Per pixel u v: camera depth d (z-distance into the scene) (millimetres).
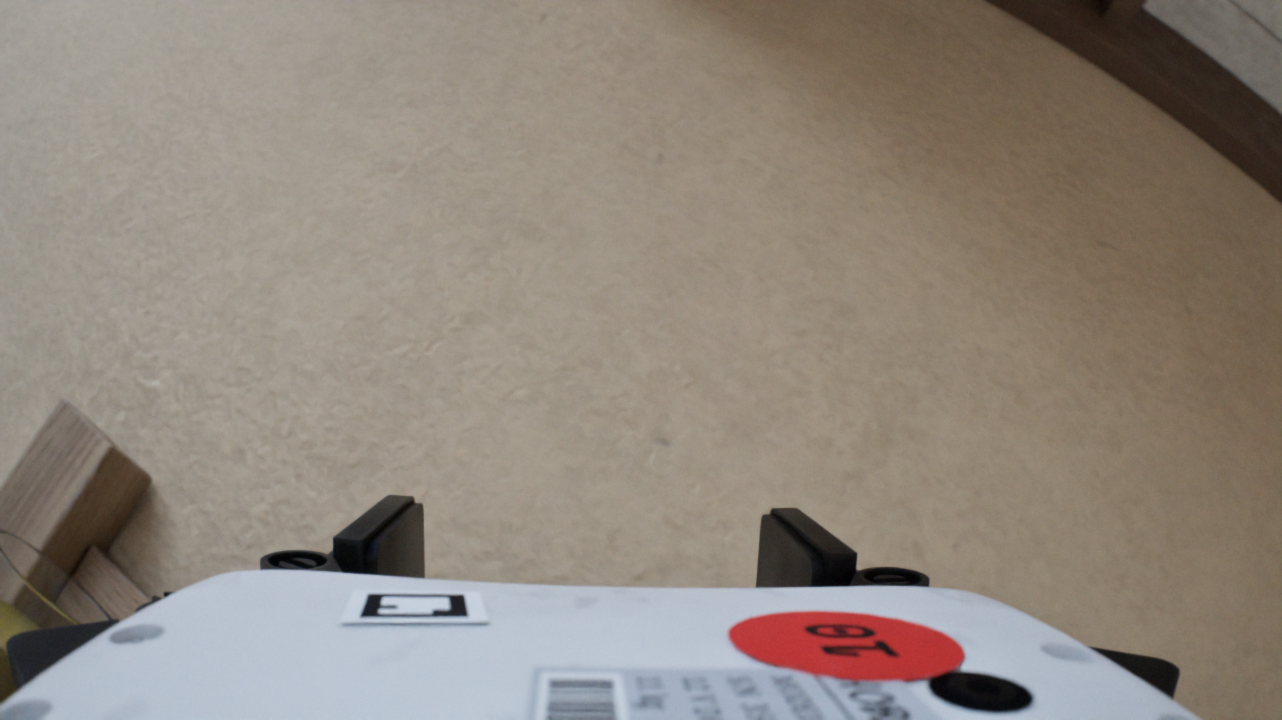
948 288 567
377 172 554
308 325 486
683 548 447
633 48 654
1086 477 502
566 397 485
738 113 628
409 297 505
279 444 444
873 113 654
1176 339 581
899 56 705
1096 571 467
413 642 55
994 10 792
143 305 475
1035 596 454
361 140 568
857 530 465
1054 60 761
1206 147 747
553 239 541
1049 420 521
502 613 66
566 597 75
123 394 442
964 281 572
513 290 517
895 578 112
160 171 534
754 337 523
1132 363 559
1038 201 633
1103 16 764
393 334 491
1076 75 755
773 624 65
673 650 57
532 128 592
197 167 539
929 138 649
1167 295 606
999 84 713
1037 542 473
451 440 461
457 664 51
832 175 607
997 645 60
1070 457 508
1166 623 451
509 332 502
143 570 390
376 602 66
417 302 504
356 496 436
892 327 542
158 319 472
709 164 594
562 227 547
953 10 772
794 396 505
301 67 604
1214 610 458
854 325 538
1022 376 537
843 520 467
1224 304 616
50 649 70
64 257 485
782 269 553
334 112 580
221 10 639
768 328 527
